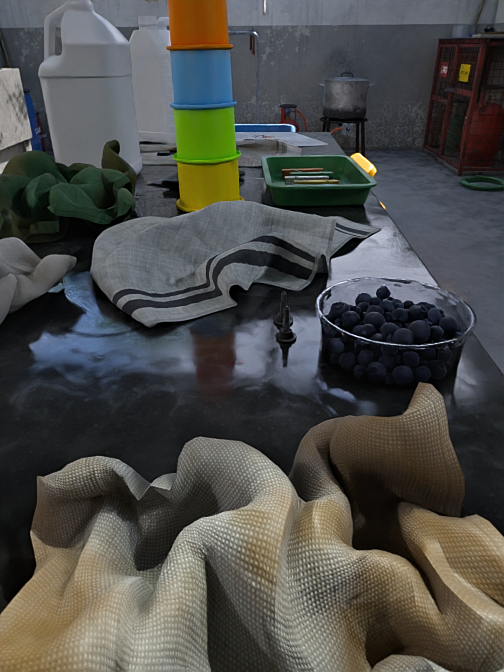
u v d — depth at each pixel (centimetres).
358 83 450.9
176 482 22.5
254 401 34.9
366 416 23.3
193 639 17.6
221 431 32.2
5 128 375.5
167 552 23.5
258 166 101.1
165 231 52.0
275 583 17.6
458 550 19.9
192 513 23.8
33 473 29.2
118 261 49.0
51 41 84.1
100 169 72.8
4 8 475.2
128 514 23.6
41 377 37.6
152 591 18.8
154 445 31.2
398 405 34.5
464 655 16.8
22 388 36.4
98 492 23.2
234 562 18.3
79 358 39.9
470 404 34.5
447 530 20.5
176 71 66.6
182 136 69.9
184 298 48.6
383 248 60.9
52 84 81.9
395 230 66.7
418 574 19.6
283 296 43.6
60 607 19.3
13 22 480.5
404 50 483.3
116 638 16.0
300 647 17.5
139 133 127.2
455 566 19.6
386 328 37.0
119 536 22.7
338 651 18.3
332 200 75.2
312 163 93.0
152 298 47.3
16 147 402.6
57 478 22.8
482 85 422.2
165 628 16.4
